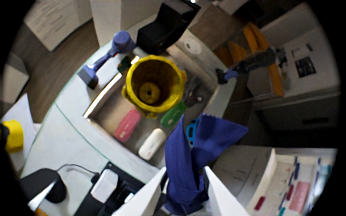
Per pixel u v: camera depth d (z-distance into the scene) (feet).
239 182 3.141
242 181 3.066
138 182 1.233
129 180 1.198
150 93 1.393
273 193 2.206
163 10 1.010
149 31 1.142
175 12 0.963
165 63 1.092
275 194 2.165
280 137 8.880
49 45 2.410
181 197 0.284
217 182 0.245
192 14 1.140
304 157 1.685
